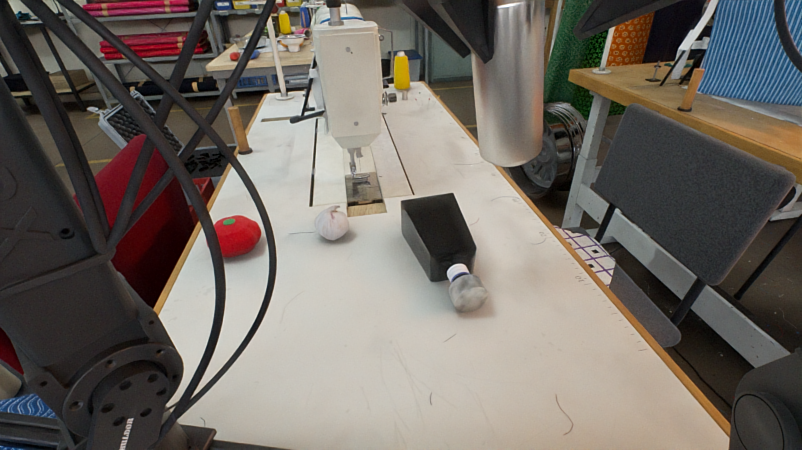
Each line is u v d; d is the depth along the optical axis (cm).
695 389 35.0
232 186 72.3
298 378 37.5
